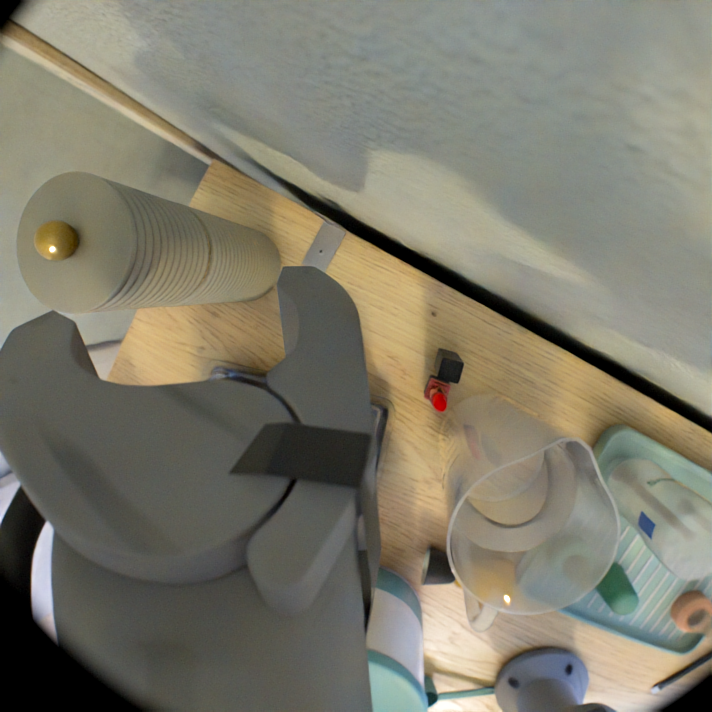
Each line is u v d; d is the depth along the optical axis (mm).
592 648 414
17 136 534
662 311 136
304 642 65
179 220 235
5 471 902
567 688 377
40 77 519
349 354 106
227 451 79
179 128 485
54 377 92
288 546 65
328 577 73
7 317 676
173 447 79
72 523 63
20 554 70
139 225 194
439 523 414
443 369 353
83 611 61
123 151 760
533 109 64
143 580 66
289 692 58
